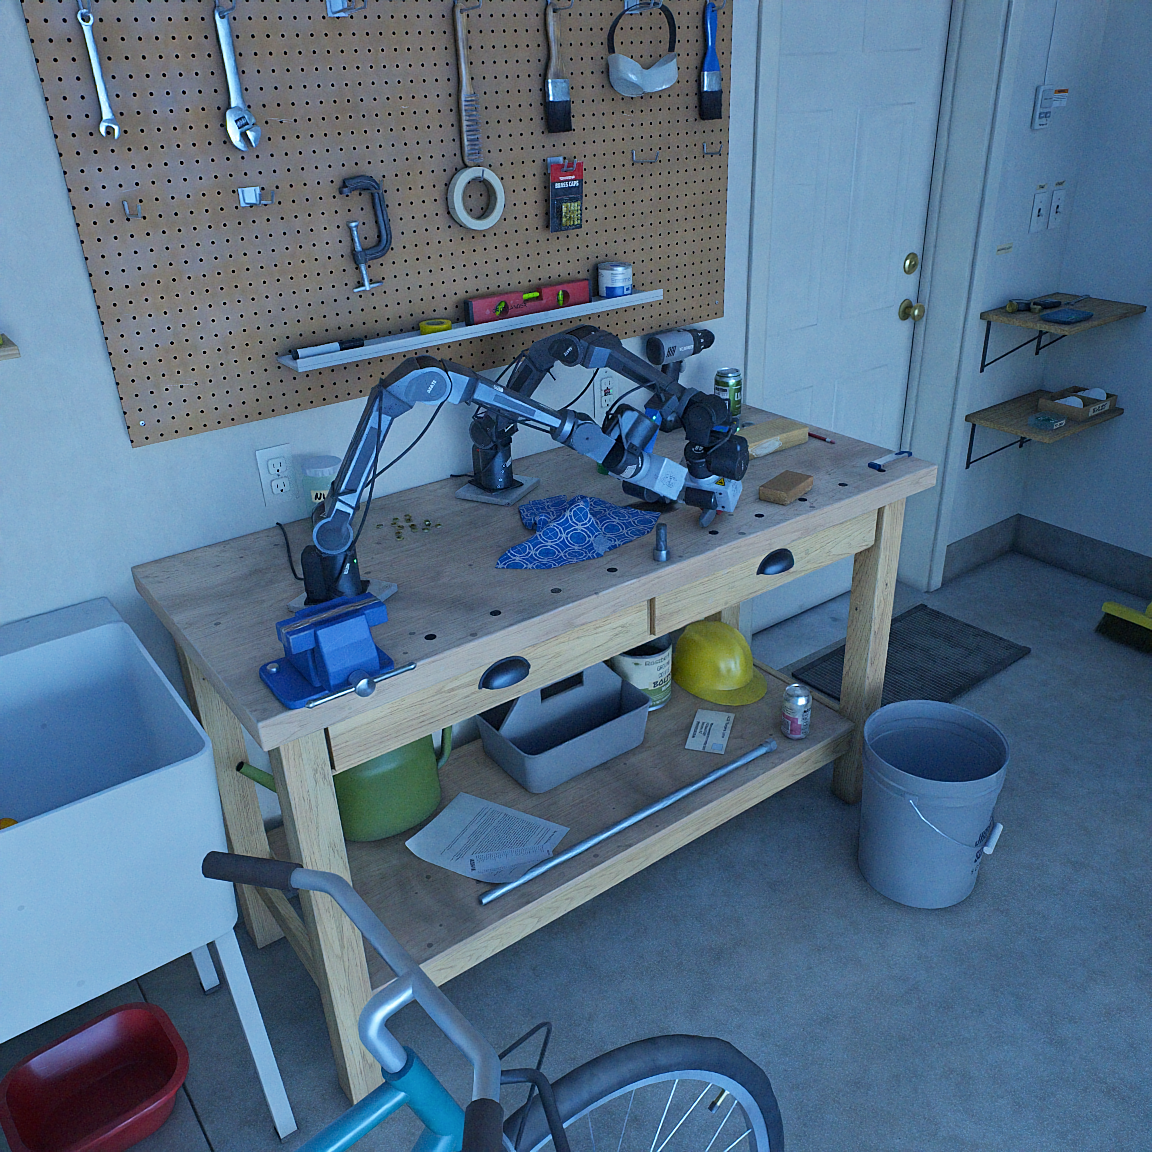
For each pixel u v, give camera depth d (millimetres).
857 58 2687
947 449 3311
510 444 2073
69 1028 2042
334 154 1788
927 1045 1940
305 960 1932
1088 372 3377
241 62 1648
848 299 3002
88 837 1345
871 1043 1948
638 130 2146
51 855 1323
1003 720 2860
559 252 2136
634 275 2275
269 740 1413
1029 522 3716
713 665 2550
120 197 1613
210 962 2081
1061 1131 1778
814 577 3393
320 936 1656
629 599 1744
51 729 1742
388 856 2097
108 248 1628
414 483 2154
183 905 1484
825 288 2927
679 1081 1890
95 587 1832
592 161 2106
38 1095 1859
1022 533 3753
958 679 3032
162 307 1708
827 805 2564
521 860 2068
